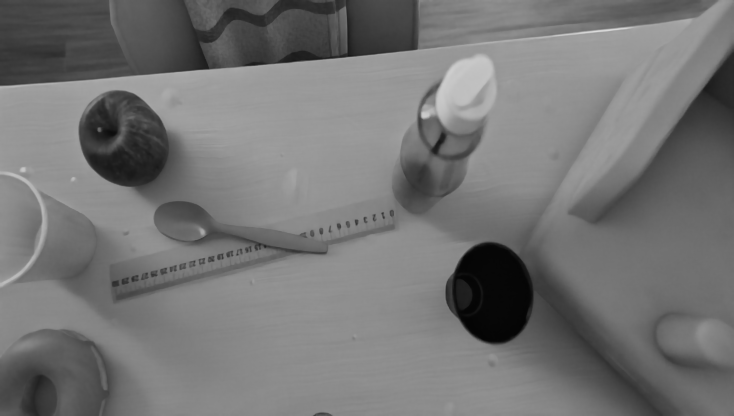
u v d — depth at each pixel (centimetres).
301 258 45.6
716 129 40.0
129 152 40.6
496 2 131.8
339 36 57.5
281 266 45.4
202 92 48.3
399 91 48.4
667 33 49.6
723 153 39.6
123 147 40.3
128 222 46.0
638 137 35.4
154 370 43.8
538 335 44.5
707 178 39.3
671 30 49.6
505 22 130.8
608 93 48.5
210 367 43.9
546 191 46.8
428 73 48.8
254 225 46.1
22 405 41.0
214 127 47.7
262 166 47.0
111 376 43.7
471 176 47.0
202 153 47.2
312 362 44.0
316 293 45.0
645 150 35.3
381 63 48.9
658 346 37.1
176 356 44.0
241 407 43.3
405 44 58.2
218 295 45.0
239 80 48.5
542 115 48.1
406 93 48.4
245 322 44.6
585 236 38.5
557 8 131.6
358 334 44.4
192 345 44.2
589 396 43.7
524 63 49.0
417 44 57.5
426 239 45.9
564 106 48.2
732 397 36.6
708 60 35.2
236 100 48.1
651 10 131.6
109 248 45.6
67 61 128.1
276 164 47.1
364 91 48.4
